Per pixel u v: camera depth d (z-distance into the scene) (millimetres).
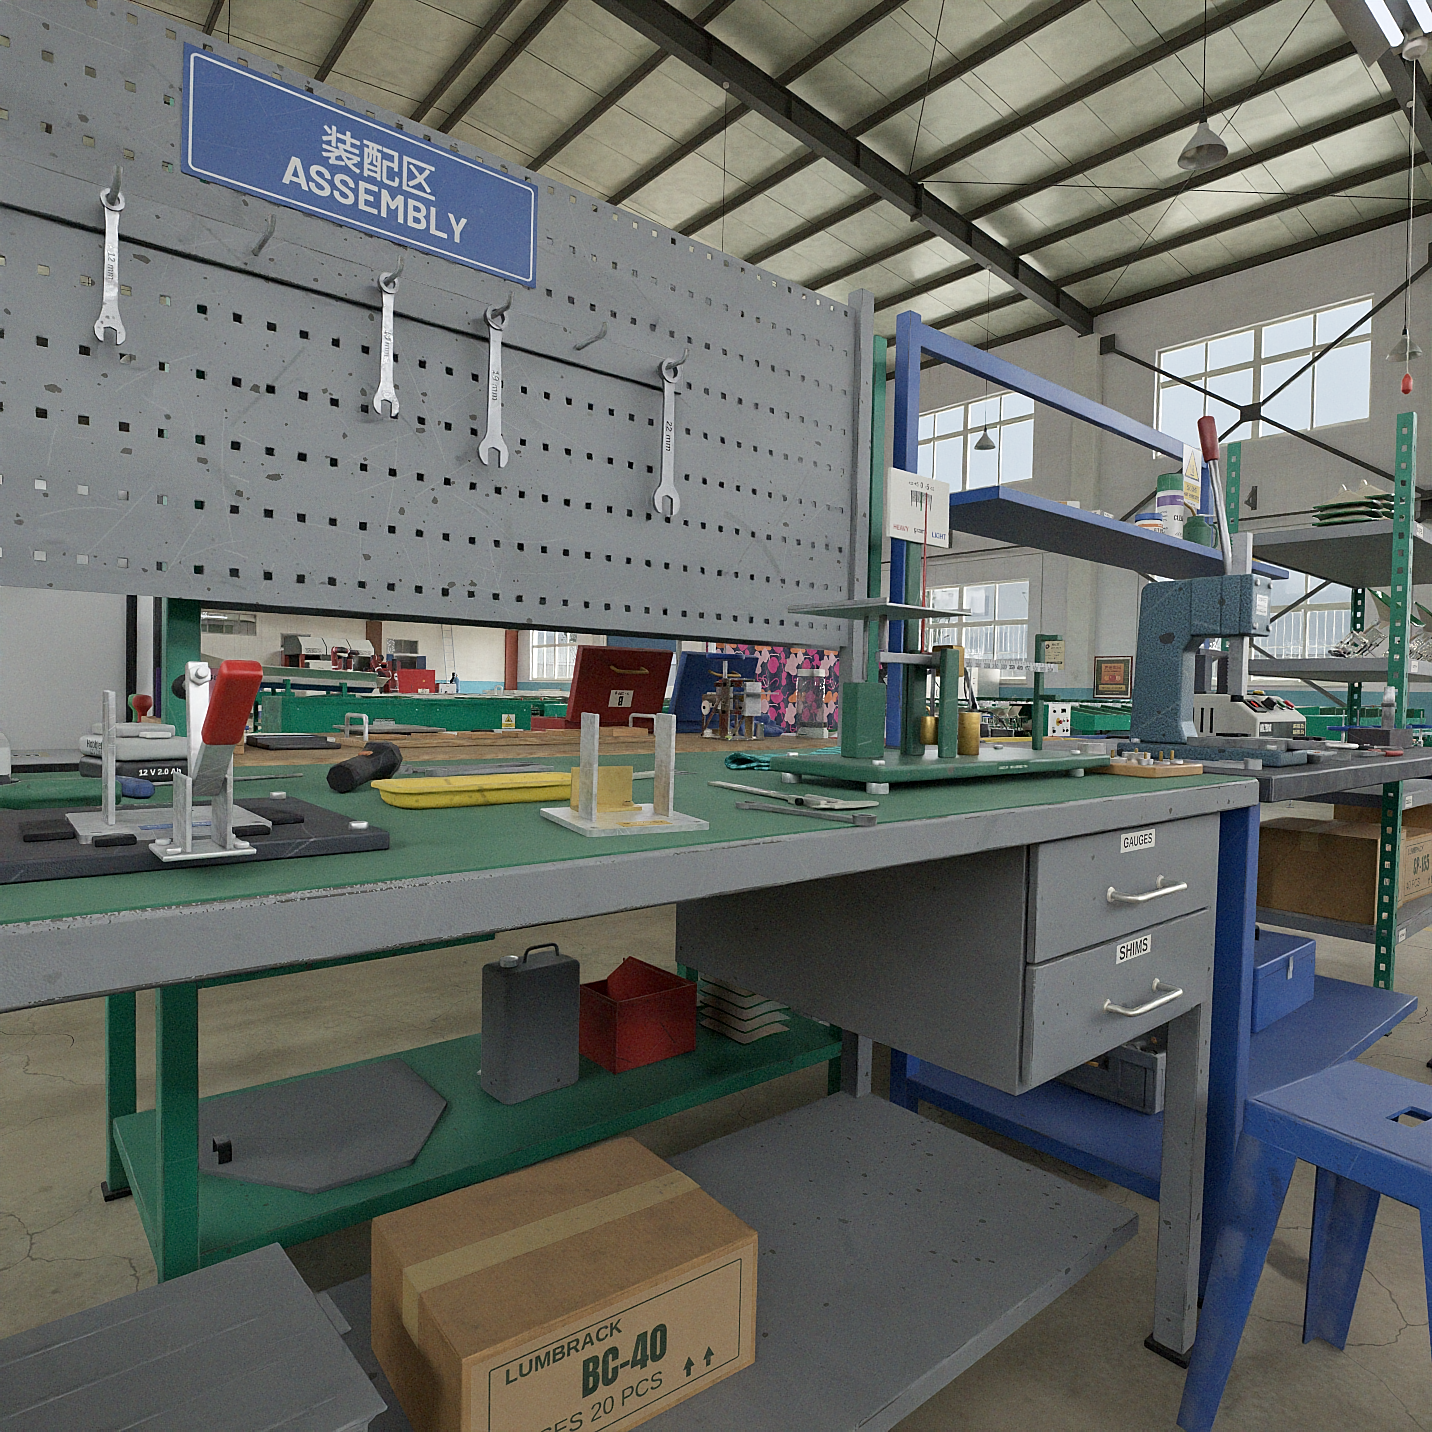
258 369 1091
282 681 5562
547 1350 884
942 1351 1076
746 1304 1037
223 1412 749
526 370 1320
